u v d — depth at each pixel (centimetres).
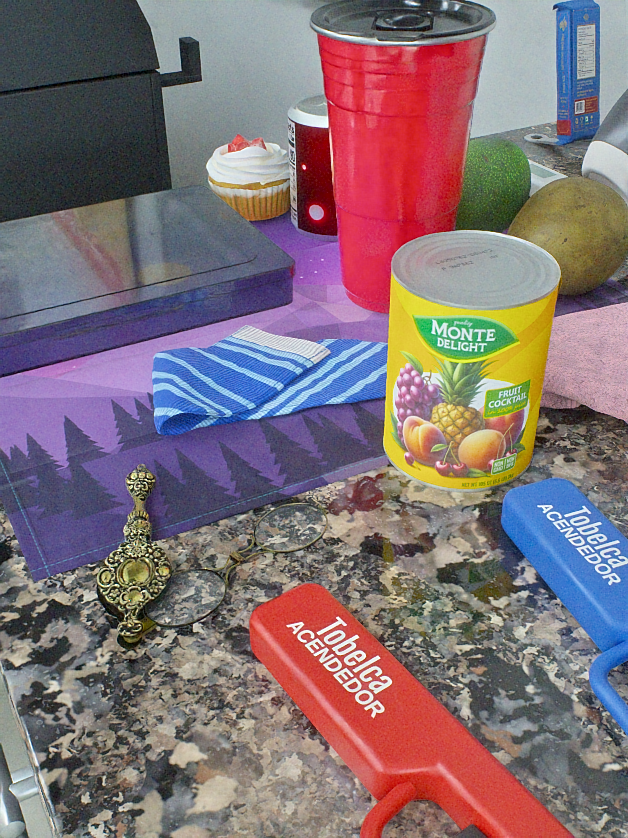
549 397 53.1
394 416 48.1
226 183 74.3
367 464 49.7
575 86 83.4
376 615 41.2
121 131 112.9
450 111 54.9
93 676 38.8
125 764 35.4
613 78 89.8
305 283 66.7
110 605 41.5
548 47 96.3
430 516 46.4
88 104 109.7
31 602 42.2
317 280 67.0
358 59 53.0
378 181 56.9
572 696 37.5
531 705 37.2
